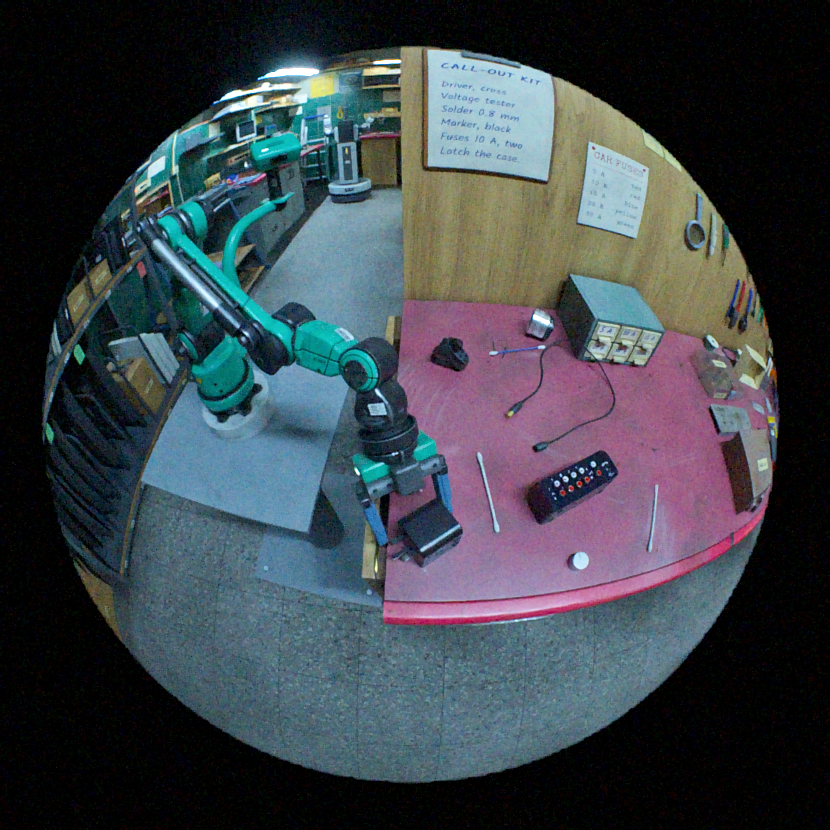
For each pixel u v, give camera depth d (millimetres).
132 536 1127
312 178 3793
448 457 470
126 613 850
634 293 572
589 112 285
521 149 398
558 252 568
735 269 427
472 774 516
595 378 561
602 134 324
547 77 224
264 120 2513
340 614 1043
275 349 285
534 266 602
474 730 736
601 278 600
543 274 615
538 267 603
